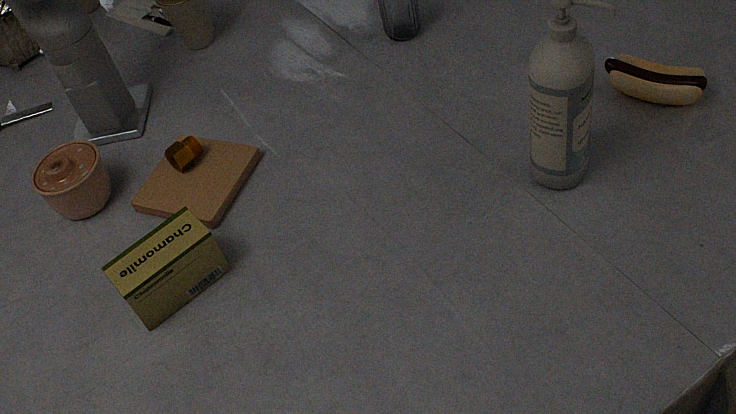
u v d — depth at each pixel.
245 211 1.029
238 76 1.246
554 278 0.865
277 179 1.060
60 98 1.308
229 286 0.945
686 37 1.112
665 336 0.786
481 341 0.827
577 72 0.807
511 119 1.057
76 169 1.043
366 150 1.067
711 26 1.120
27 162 1.200
